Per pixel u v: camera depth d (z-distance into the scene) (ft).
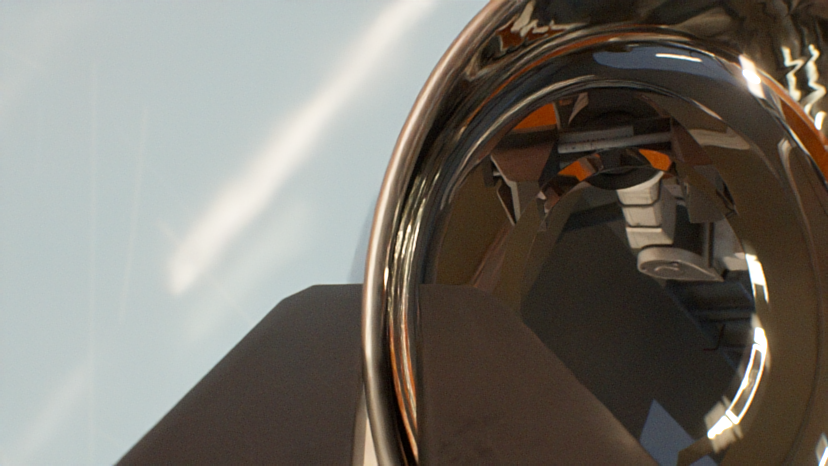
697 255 0.478
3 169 0.854
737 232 0.496
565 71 0.448
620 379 0.439
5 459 0.857
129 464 0.205
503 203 0.423
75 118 0.864
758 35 0.455
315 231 0.901
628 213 0.458
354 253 0.908
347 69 0.905
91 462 0.869
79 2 0.863
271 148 0.893
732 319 0.483
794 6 0.426
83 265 0.866
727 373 0.476
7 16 0.853
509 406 0.237
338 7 0.903
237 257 0.889
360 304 0.304
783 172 0.519
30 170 0.858
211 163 0.884
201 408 0.231
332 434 0.219
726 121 0.506
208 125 0.883
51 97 0.860
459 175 0.412
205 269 0.884
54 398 0.863
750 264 0.497
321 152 0.902
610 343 0.440
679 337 0.463
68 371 0.865
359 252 0.909
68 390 0.865
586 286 0.437
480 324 0.292
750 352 0.486
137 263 0.874
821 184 0.516
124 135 0.871
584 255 0.440
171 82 0.878
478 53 0.322
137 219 0.873
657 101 0.483
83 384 0.867
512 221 0.424
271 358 0.261
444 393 0.243
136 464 0.205
